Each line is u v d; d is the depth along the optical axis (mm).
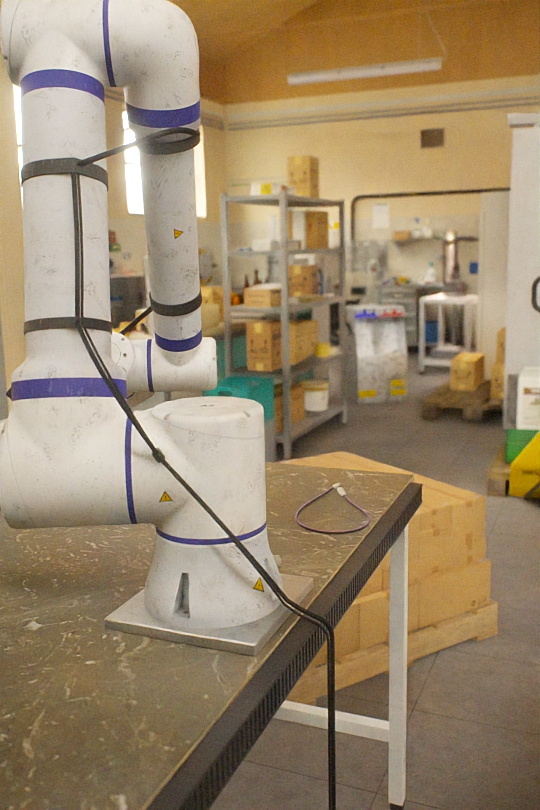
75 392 1060
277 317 6182
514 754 2177
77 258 1074
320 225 5884
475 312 10003
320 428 6135
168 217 1293
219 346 6156
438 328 9715
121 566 1343
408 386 7872
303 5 10047
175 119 1190
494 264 7191
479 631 2799
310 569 1314
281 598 1109
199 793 811
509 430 4835
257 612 1101
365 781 2081
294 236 5758
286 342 5105
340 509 1610
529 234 5627
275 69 10437
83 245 1099
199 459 1059
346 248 10482
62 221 1090
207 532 1077
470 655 2706
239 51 10544
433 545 2664
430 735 2270
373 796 2023
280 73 10421
